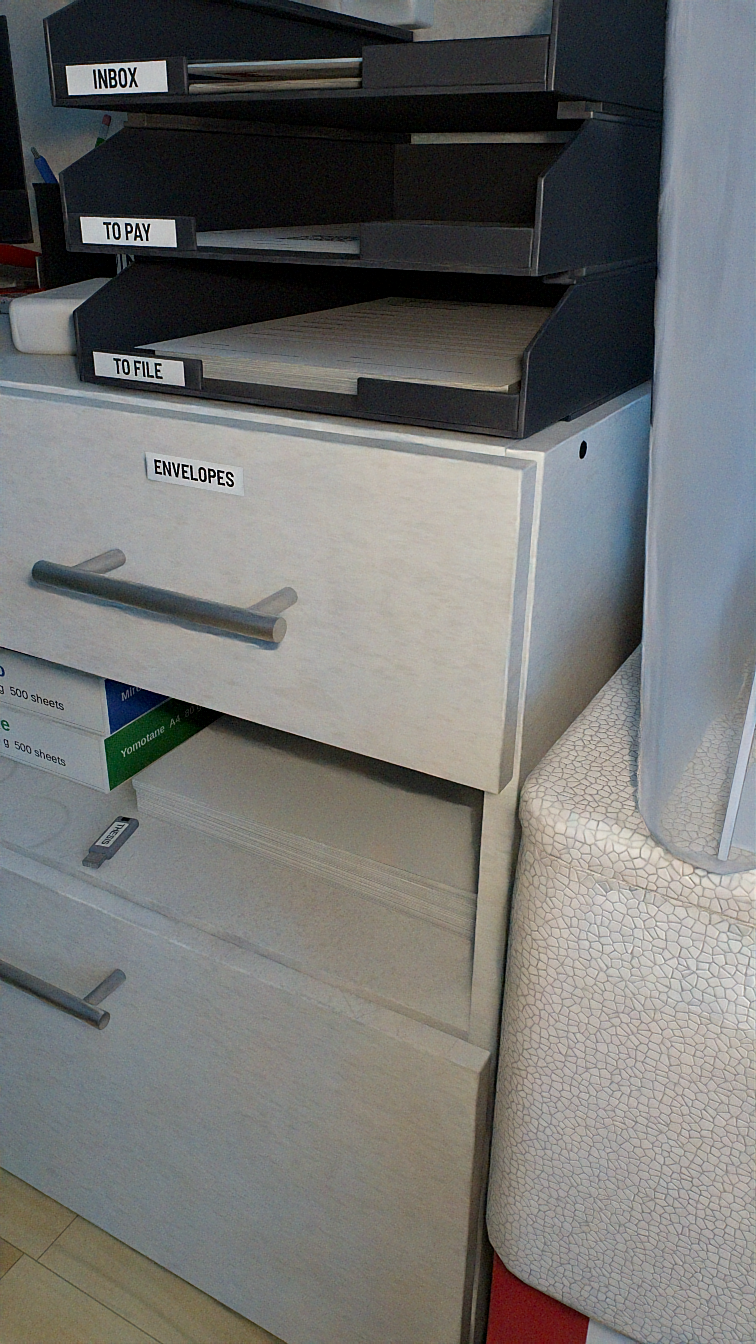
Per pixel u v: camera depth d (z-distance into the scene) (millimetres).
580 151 422
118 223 502
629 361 548
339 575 486
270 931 663
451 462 435
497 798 513
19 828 765
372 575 477
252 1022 648
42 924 728
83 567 528
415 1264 656
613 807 379
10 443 564
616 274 498
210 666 551
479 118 566
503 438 457
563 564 490
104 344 559
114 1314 844
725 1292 414
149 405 531
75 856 734
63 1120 818
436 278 791
